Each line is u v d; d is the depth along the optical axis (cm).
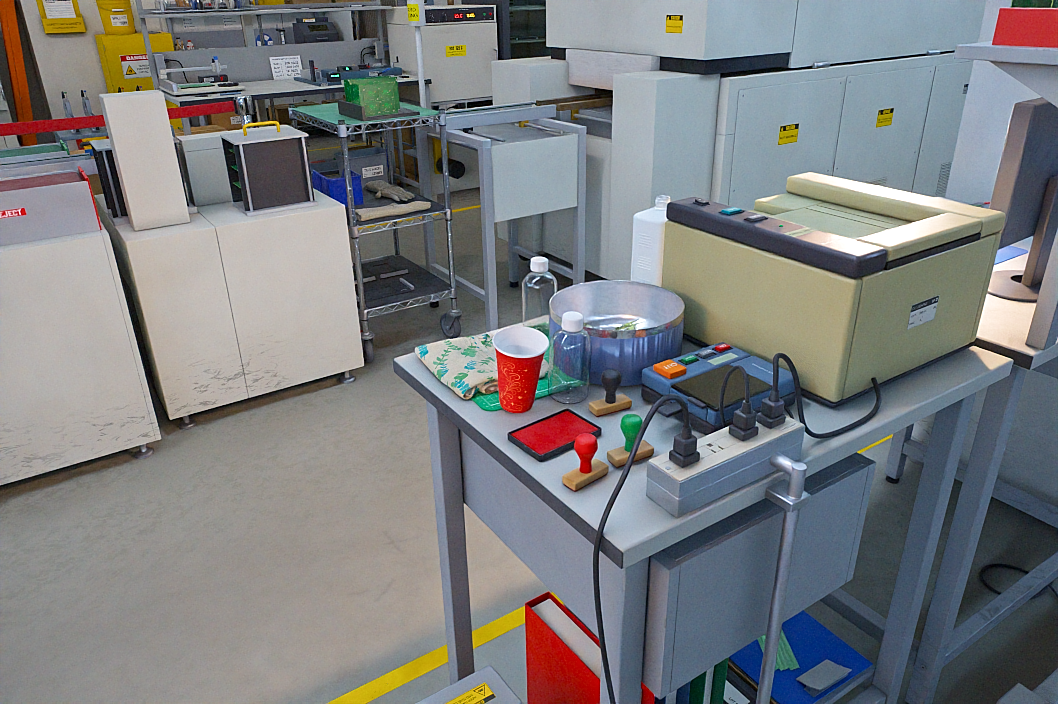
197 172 286.7
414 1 327.0
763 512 101.6
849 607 178.3
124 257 268.0
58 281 234.3
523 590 207.9
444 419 130.4
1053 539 222.1
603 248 367.8
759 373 111.9
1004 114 205.9
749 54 326.8
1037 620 194.6
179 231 261.4
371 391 311.9
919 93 398.3
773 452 96.8
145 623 199.9
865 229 124.0
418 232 511.2
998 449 140.5
